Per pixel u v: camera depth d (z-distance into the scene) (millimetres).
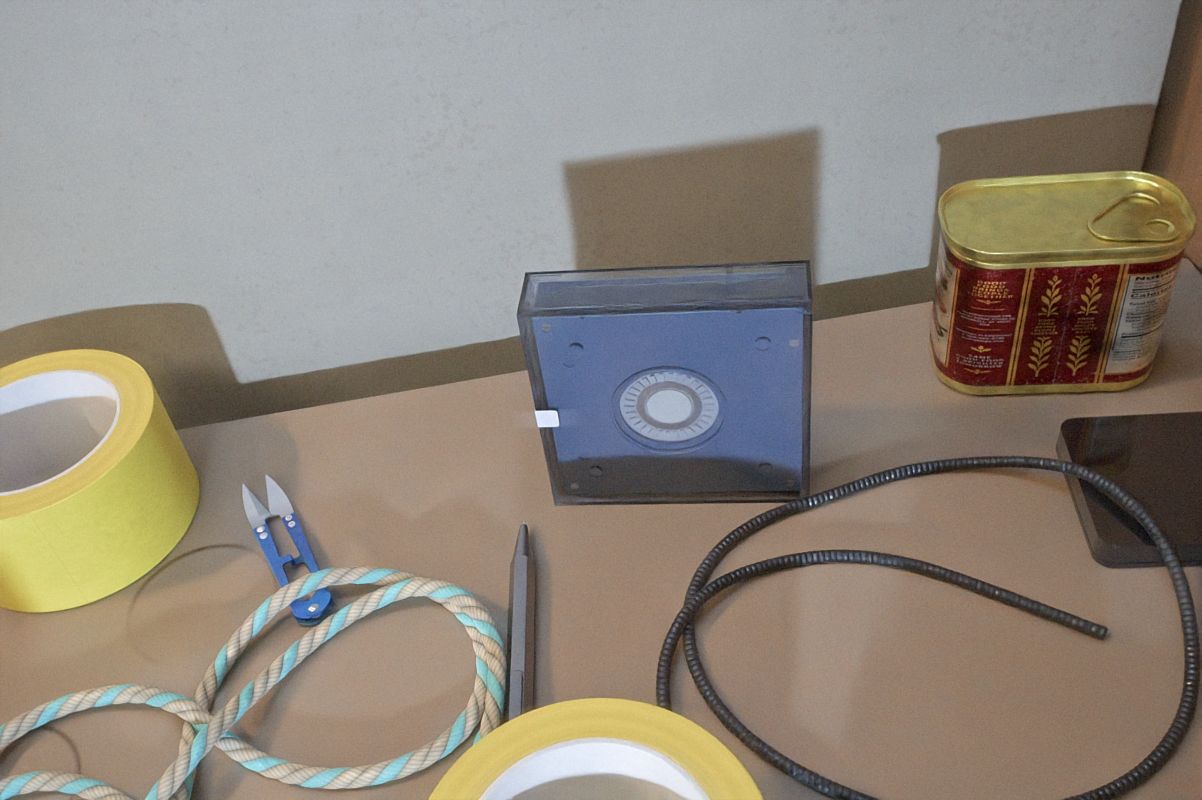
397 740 453
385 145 554
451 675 472
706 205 598
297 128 543
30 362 556
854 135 581
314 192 566
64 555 501
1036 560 478
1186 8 575
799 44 545
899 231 623
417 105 542
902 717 434
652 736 373
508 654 467
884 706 438
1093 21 555
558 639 478
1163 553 454
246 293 600
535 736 378
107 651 502
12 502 487
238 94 529
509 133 558
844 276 639
